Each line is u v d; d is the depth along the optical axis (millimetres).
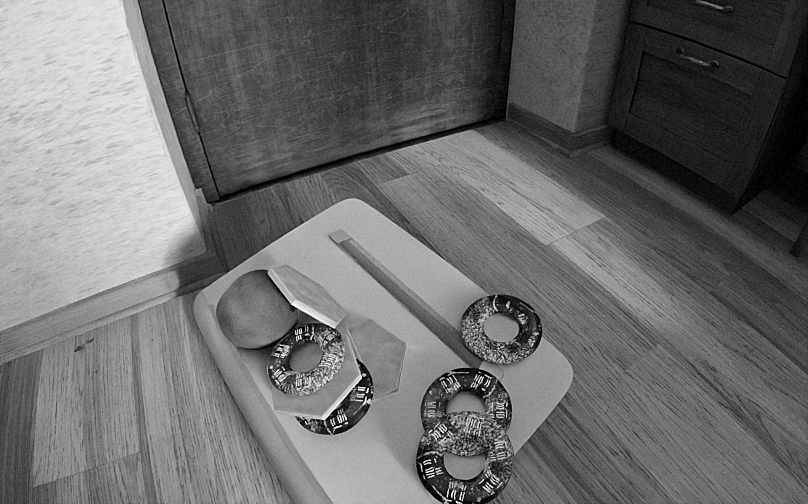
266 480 462
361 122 1027
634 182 954
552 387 430
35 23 386
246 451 492
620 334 611
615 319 635
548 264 743
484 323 503
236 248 811
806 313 596
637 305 654
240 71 809
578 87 965
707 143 802
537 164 1025
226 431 513
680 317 626
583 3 847
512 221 846
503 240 801
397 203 910
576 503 423
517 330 488
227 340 552
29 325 581
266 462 481
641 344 593
